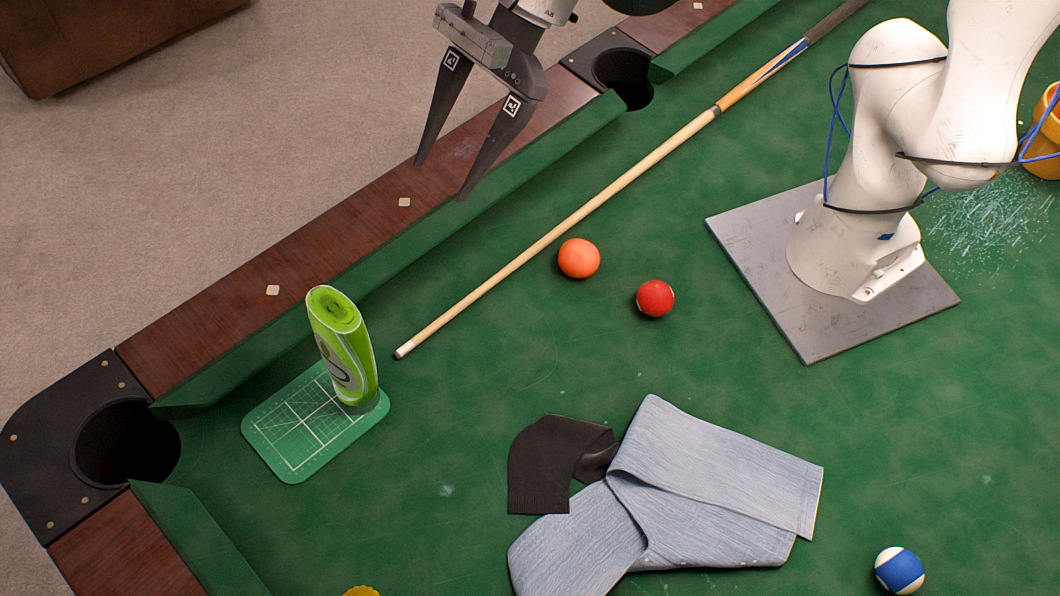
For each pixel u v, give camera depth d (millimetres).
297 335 1122
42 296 2073
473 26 781
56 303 2064
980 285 1275
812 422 1131
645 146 1407
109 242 2175
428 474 1064
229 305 1143
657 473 1064
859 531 1048
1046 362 1202
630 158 1390
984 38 869
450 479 1062
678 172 1377
